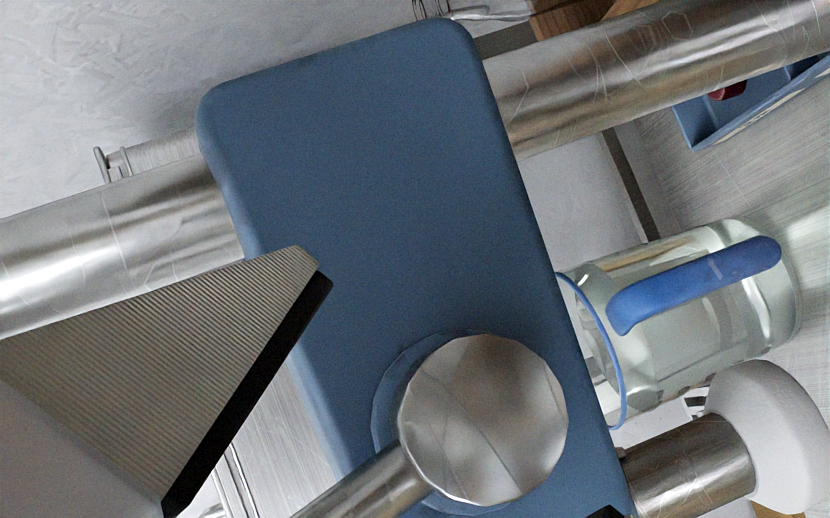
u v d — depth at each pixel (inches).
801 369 28.77
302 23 42.27
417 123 9.25
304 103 9.12
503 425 7.75
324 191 9.00
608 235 91.92
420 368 7.74
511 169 9.33
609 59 9.97
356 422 8.67
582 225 91.71
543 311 9.11
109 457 2.25
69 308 9.05
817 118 24.09
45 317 9.01
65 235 8.87
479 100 9.38
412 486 7.68
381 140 9.17
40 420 2.04
